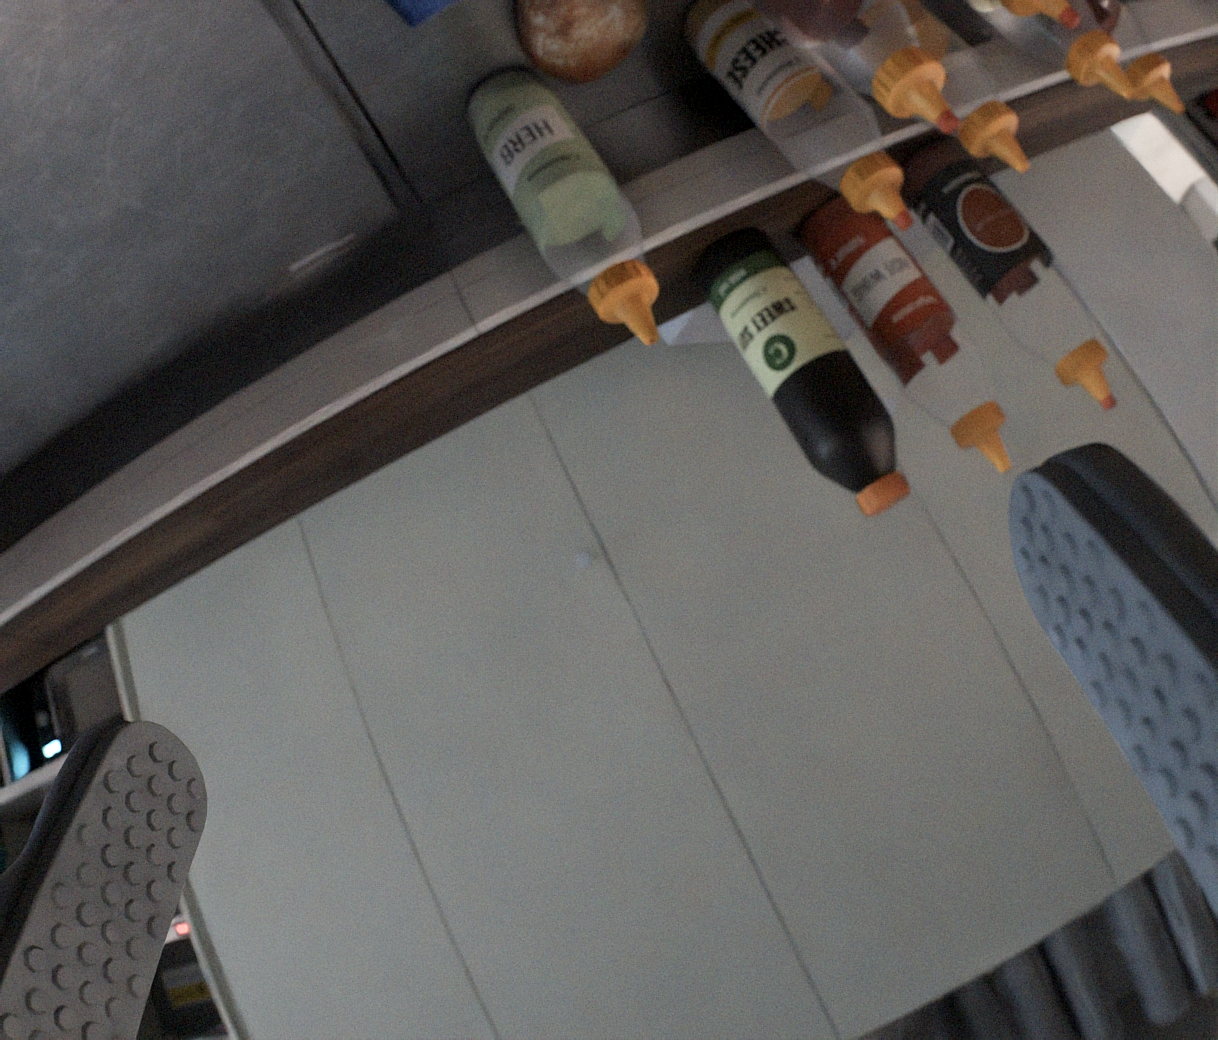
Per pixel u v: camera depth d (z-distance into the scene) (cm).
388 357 55.9
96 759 7.7
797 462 144.5
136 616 165.3
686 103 59.7
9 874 6.3
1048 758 119.5
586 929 127.6
